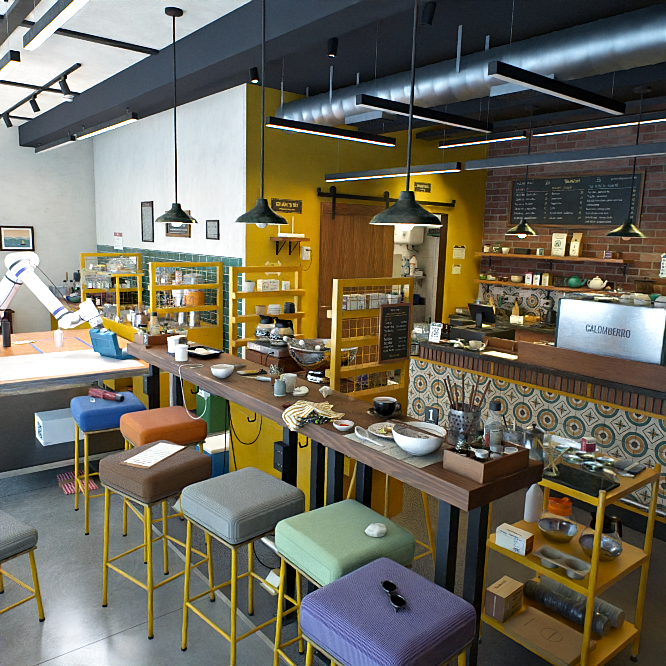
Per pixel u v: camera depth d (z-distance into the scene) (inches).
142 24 142.64
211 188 219.81
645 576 98.71
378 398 97.19
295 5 114.07
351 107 169.10
